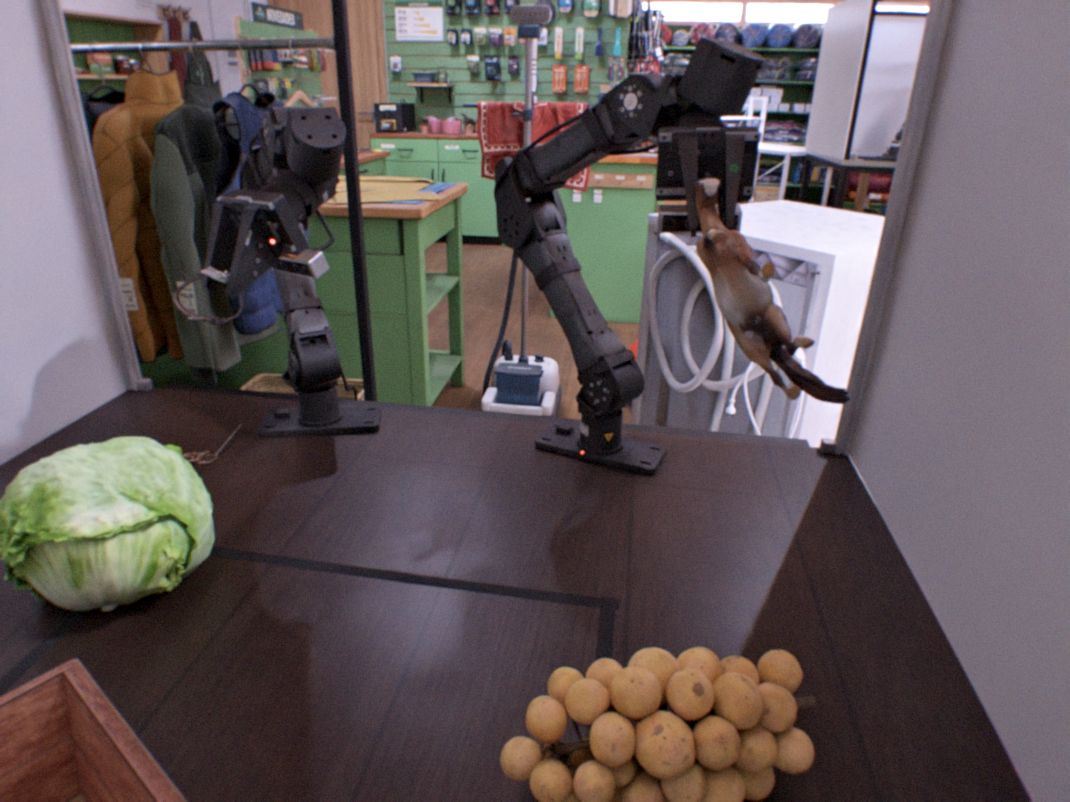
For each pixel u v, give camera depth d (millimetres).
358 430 1059
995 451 609
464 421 1101
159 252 1759
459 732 565
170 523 691
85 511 632
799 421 1683
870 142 5395
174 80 1790
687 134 660
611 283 3756
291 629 671
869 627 680
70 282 1051
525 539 813
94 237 1083
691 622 687
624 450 996
